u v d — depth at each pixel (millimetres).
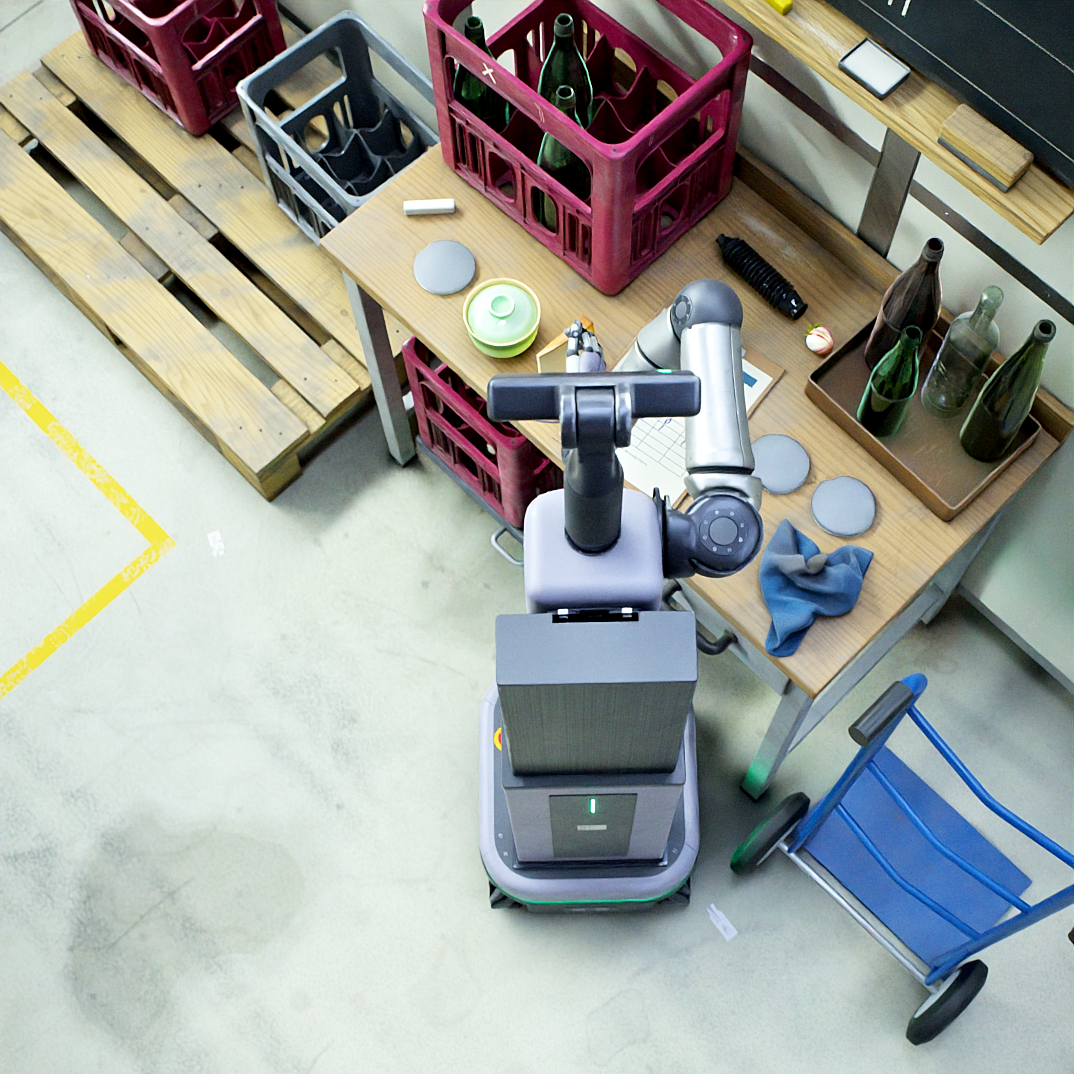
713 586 2178
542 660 1666
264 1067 2747
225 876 2861
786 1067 2734
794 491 2224
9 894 2854
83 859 2874
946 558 2187
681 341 1815
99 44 3235
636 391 1473
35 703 2975
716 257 2354
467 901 2840
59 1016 2780
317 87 3268
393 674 2985
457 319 2324
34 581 3059
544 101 2023
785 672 2157
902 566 2184
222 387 3032
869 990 2776
